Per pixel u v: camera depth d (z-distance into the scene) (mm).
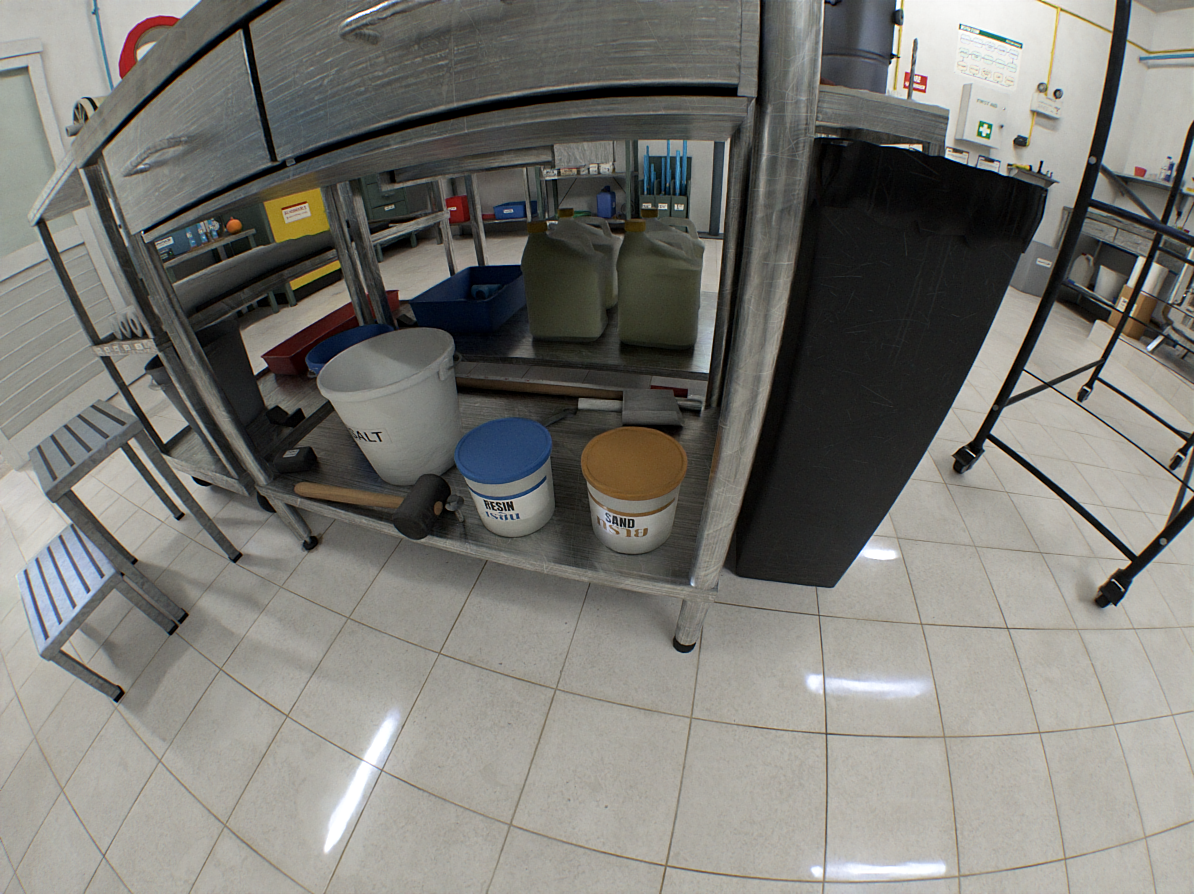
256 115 218
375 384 680
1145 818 210
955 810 350
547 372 1336
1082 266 2141
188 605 651
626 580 502
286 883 316
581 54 173
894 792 394
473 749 497
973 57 1718
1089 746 337
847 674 544
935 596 623
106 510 878
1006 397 717
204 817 355
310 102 209
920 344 363
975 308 318
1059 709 403
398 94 202
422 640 633
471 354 970
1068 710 395
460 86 194
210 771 412
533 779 466
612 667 595
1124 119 1366
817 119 488
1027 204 234
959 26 1612
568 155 734
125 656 533
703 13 146
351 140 308
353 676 575
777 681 553
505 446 522
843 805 397
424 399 559
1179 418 1010
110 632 567
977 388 1200
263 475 650
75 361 1369
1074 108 1560
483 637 640
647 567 509
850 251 331
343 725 509
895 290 339
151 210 294
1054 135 1779
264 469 650
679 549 528
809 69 161
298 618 654
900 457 459
